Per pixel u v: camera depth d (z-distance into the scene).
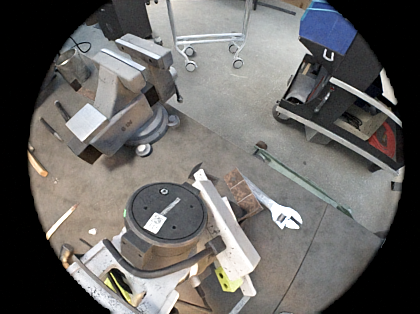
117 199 0.397
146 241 0.094
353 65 0.716
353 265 0.335
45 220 0.361
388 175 1.295
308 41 0.760
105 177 0.419
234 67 1.802
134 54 0.345
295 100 1.144
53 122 0.493
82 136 0.308
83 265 0.094
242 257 0.125
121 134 0.381
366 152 1.067
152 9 2.465
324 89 0.915
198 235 0.110
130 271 0.097
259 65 1.829
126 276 0.124
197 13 2.365
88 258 0.106
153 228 0.102
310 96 1.185
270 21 2.307
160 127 0.455
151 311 0.095
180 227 0.110
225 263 0.131
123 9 1.504
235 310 0.301
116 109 0.342
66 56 0.518
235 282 0.192
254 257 0.134
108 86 0.322
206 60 1.847
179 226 0.111
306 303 0.306
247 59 1.870
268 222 0.382
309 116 1.125
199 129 0.486
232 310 0.301
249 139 1.419
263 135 1.438
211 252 0.117
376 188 1.246
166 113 0.485
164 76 0.409
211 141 0.470
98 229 0.365
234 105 1.572
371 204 1.189
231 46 1.836
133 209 0.108
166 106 0.520
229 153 0.455
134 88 0.307
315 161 1.343
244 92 1.645
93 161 0.370
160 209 0.117
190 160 0.444
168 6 1.225
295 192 0.412
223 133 1.440
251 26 2.212
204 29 2.145
